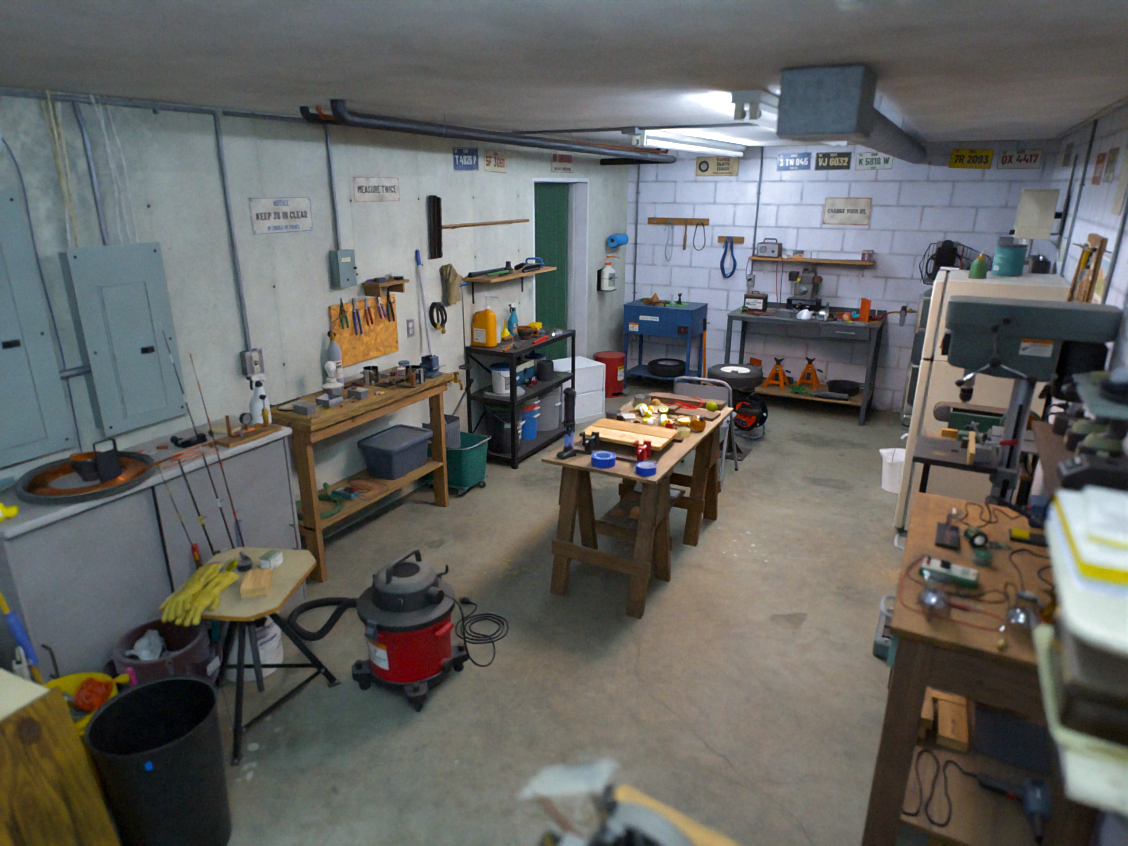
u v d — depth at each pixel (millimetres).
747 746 2748
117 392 3007
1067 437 2270
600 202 6902
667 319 7067
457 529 4470
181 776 2100
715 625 3499
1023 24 1596
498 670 3175
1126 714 1015
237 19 1540
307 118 3265
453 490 5040
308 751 2722
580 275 6911
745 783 2578
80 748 2034
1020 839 2102
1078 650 1093
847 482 5177
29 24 1582
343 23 1581
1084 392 1684
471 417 5467
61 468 2853
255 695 3020
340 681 3098
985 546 2389
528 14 1500
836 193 6495
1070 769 1002
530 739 2781
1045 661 1220
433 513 4688
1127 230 2782
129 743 2292
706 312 7327
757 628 3476
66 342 2892
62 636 2689
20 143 2644
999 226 5985
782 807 2480
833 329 6268
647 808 1060
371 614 2848
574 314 7063
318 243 3949
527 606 3656
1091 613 946
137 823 2100
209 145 3297
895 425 6401
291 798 2515
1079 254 3795
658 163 6527
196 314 3374
